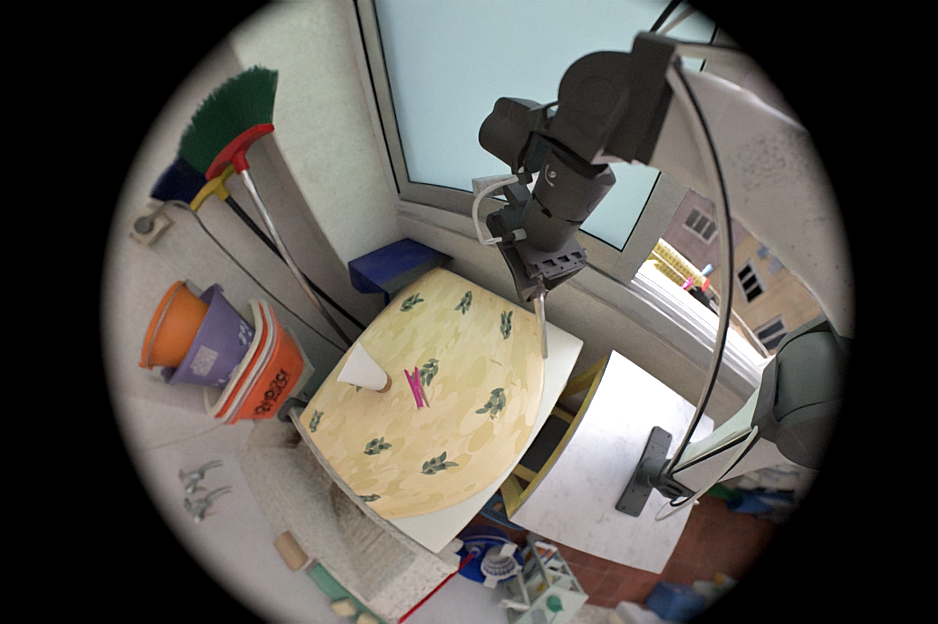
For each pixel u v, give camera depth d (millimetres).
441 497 280
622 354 464
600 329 458
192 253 175
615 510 204
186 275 174
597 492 234
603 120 57
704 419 256
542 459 713
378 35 117
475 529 672
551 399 383
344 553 233
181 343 128
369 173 425
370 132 338
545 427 793
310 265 591
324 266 653
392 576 184
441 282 547
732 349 230
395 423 363
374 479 291
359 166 385
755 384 181
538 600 224
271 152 221
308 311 664
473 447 339
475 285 538
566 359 427
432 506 268
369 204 491
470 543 572
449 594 281
